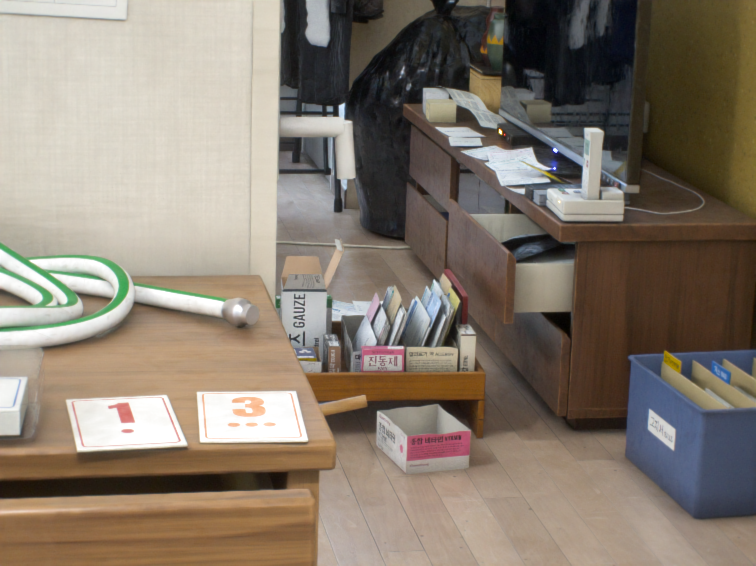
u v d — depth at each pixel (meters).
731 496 3.007
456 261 3.745
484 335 4.113
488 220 3.803
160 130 1.265
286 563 0.885
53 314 1.098
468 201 4.351
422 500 3.052
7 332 1.072
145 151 1.267
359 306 4.057
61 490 1.182
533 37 4.101
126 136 1.262
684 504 3.041
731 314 3.415
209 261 1.296
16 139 1.249
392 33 5.407
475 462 3.251
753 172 3.461
